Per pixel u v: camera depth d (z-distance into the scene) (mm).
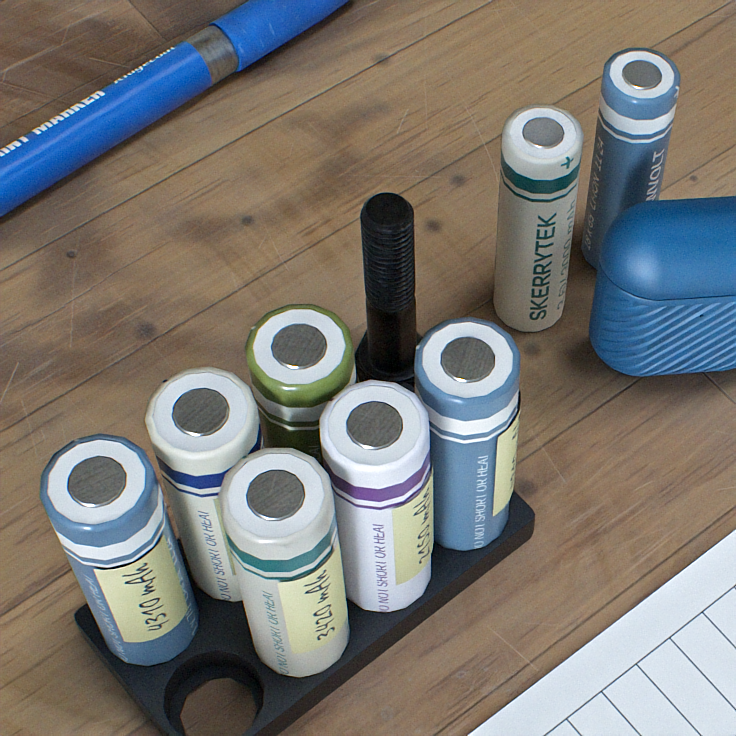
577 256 416
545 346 401
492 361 311
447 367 309
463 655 357
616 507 380
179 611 327
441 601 360
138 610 314
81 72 431
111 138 411
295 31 438
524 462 383
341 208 416
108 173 415
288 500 292
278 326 311
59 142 402
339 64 441
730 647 364
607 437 389
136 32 440
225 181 417
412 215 340
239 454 300
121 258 402
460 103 438
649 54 366
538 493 380
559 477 382
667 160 435
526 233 368
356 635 347
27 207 407
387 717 348
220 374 304
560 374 397
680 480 385
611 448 388
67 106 425
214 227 409
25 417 376
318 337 310
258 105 431
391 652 356
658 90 360
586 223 405
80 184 412
